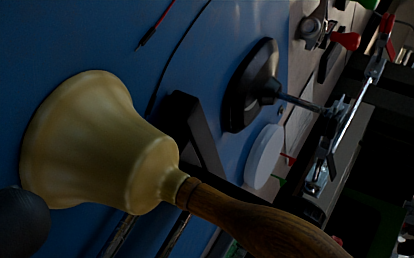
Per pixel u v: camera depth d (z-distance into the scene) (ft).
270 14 1.392
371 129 3.108
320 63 2.317
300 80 2.085
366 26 3.221
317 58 2.229
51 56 0.653
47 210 0.375
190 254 1.574
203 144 1.077
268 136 1.753
